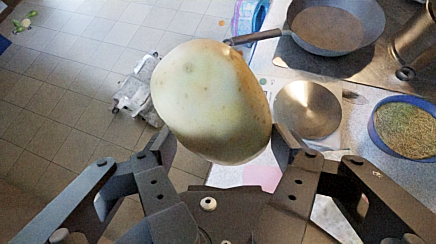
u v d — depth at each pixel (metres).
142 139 1.483
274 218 0.055
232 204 0.070
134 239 0.060
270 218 0.055
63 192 0.079
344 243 0.352
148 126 1.520
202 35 1.830
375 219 0.071
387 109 0.411
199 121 0.098
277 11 0.625
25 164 1.512
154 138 0.130
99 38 1.975
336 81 0.505
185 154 1.398
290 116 0.455
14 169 1.506
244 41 0.480
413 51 0.458
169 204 0.064
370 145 0.434
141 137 1.490
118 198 0.100
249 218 0.065
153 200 0.066
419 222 0.059
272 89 0.497
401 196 0.069
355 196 0.089
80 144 1.526
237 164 0.132
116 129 1.542
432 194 0.385
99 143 1.511
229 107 0.097
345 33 0.537
